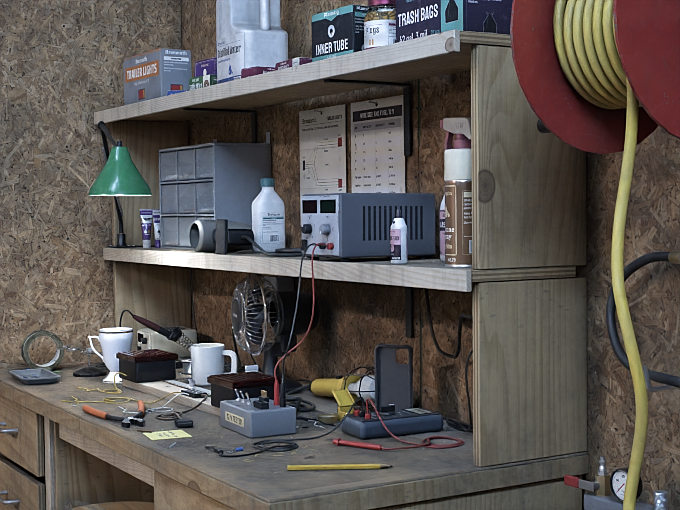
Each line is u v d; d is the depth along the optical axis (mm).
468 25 1955
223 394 2366
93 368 3029
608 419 1979
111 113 3183
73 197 3314
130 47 3388
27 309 3256
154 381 2781
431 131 2394
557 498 1996
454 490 1874
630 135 1494
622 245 1491
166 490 2071
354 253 2217
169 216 3231
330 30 2299
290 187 2916
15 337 3241
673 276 1845
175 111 3072
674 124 1486
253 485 1797
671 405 1857
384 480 1821
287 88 2525
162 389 2654
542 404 1965
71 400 2632
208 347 2810
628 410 1938
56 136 3284
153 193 3383
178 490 2024
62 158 3295
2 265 3217
